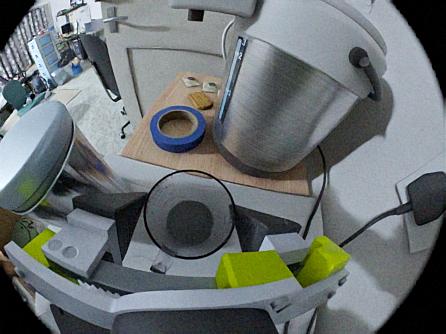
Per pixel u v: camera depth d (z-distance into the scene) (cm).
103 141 112.2
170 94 35.5
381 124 12.2
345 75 7.5
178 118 30.5
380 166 12.1
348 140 19.5
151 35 39.1
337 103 10.2
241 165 23.7
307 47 7.5
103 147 109.0
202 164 25.6
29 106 64.5
